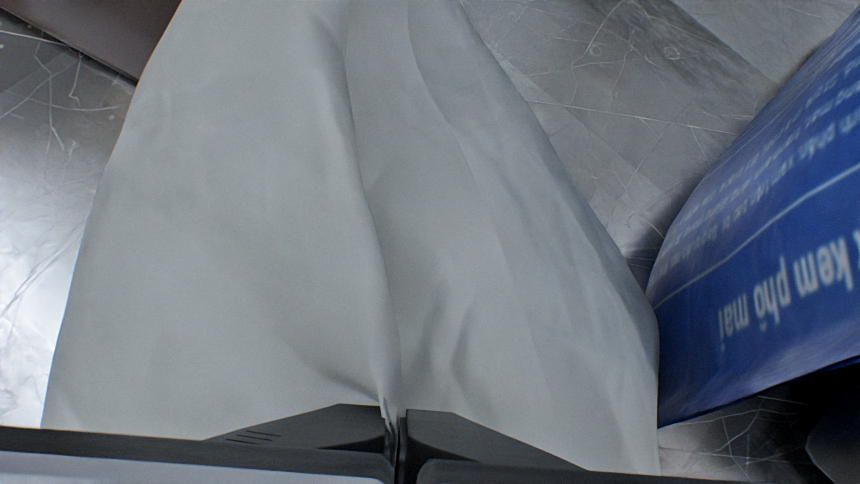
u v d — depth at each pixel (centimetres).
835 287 14.6
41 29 27.1
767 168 18.3
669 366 21.7
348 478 5.5
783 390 26.0
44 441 5.7
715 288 19.5
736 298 18.3
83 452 5.6
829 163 15.5
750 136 22.3
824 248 15.1
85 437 5.9
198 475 5.3
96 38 27.0
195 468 5.5
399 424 12.4
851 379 24.2
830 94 16.4
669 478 6.2
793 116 18.3
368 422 11.4
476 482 5.7
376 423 11.3
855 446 21.4
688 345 20.6
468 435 11.1
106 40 27.0
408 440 10.7
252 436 9.9
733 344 18.2
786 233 16.4
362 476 5.6
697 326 20.2
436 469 5.9
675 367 21.3
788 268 16.2
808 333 15.2
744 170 20.4
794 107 18.7
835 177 15.1
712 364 19.2
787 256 16.3
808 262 15.5
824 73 17.5
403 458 10.8
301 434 10.2
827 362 13.0
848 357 12.4
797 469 25.0
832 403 23.9
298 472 5.6
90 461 5.4
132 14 27.6
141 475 5.2
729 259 19.1
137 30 27.3
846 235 14.5
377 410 12.3
